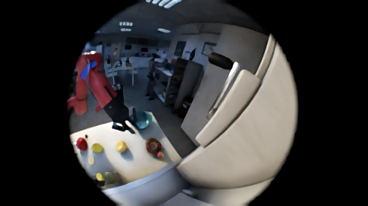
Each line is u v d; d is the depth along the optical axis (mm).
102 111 1193
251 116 50
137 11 591
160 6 558
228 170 73
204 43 1290
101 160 186
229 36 512
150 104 1978
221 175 83
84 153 131
